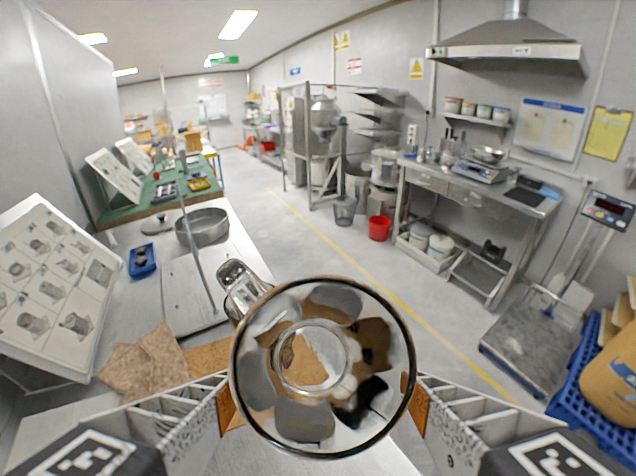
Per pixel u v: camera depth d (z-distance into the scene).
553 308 1.232
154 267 0.628
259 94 5.824
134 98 5.034
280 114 2.885
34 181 0.488
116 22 1.597
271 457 0.264
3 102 0.359
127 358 0.368
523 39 0.863
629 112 0.780
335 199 2.560
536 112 1.267
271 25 2.657
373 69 2.493
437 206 2.381
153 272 0.617
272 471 0.247
